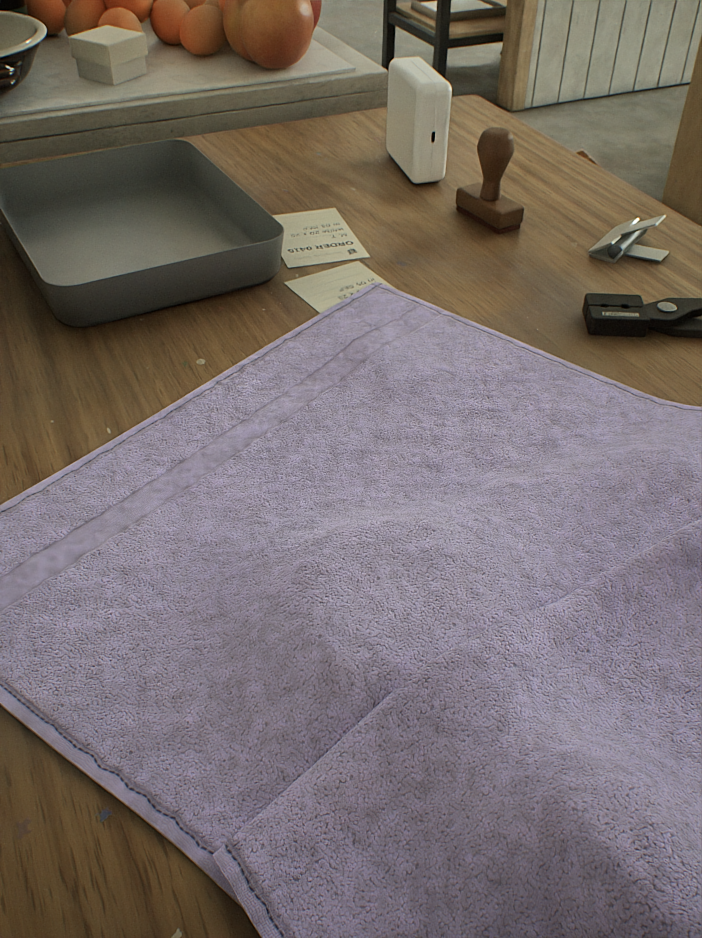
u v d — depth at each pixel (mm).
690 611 373
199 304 595
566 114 3455
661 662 357
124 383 525
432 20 3512
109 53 838
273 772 328
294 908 291
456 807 298
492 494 431
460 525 398
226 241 664
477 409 506
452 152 804
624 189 746
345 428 491
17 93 841
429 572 369
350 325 570
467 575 368
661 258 644
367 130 843
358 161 785
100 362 542
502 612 354
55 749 340
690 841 268
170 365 540
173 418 497
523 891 273
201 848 310
